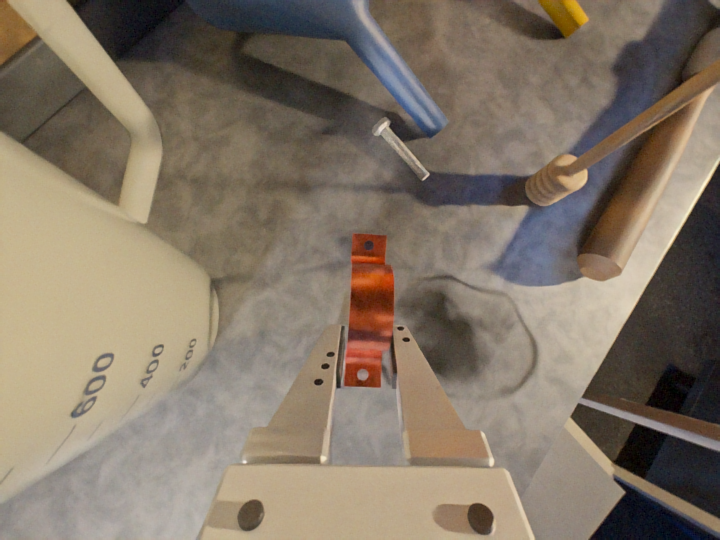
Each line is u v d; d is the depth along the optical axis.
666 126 0.192
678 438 0.897
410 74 0.177
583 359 0.179
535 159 0.200
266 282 0.176
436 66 0.208
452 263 0.185
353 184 0.190
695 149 0.208
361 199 0.188
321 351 0.145
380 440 0.165
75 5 0.167
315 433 0.104
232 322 0.172
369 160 0.193
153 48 0.198
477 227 0.190
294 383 0.127
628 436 1.046
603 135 0.206
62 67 0.176
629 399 1.068
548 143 0.203
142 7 0.189
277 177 0.188
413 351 0.145
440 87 0.205
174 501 0.155
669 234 0.196
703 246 1.186
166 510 0.154
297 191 0.187
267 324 0.172
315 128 0.195
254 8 0.153
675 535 1.000
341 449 0.163
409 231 0.187
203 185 0.184
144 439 0.159
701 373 0.959
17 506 0.151
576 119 0.207
